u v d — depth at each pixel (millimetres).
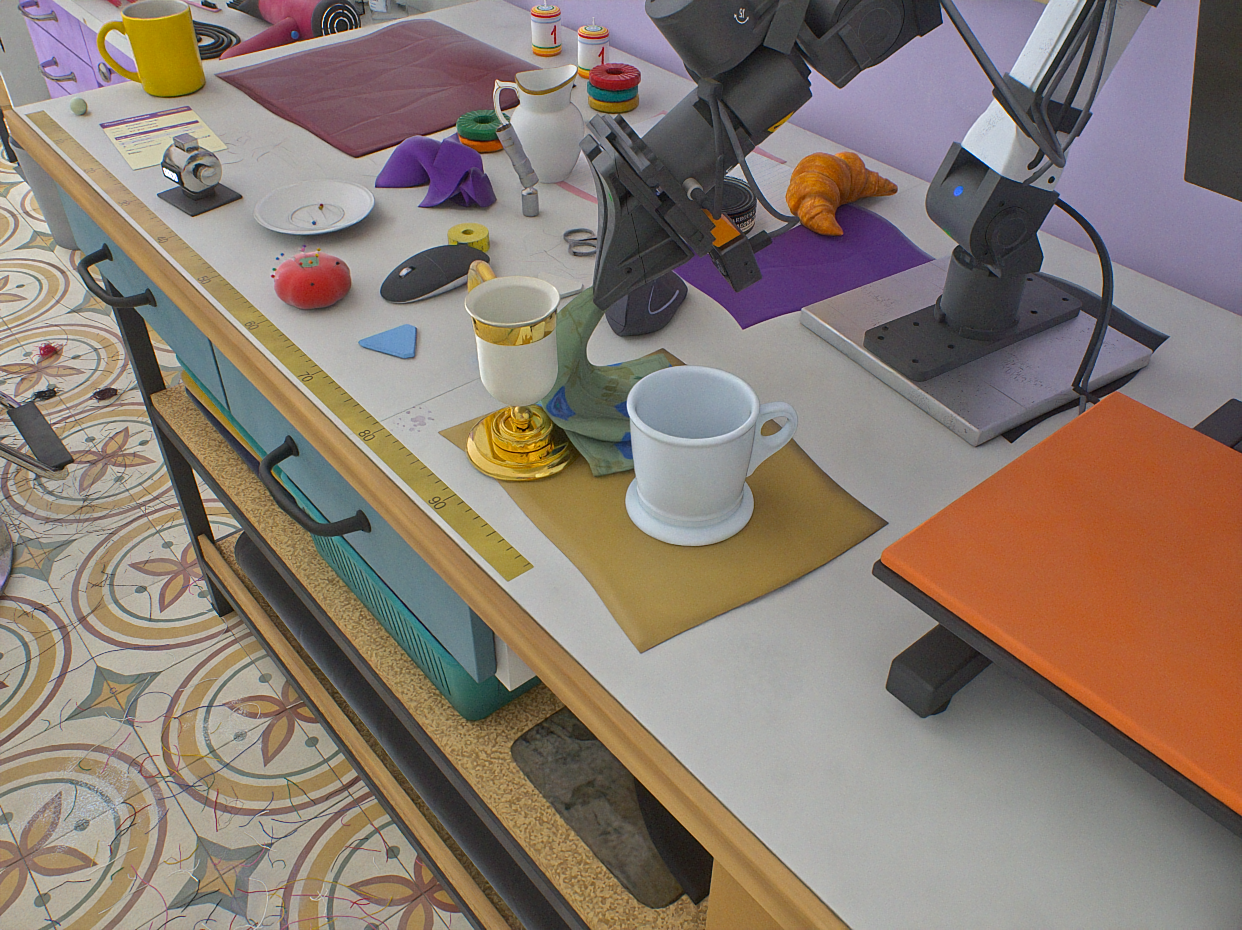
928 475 803
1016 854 568
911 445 830
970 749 618
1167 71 961
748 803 589
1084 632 544
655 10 667
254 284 1003
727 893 812
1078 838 575
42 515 2048
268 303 978
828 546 740
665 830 1028
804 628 687
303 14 1641
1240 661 530
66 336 2515
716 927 855
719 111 689
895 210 1131
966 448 828
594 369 895
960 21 642
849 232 1092
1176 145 981
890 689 629
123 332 1494
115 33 1764
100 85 2061
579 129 1139
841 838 574
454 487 787
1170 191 1003
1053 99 778
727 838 576
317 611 1277
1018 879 557
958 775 604
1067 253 1064
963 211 825
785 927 566
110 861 1508
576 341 796
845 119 1262
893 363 879
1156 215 1022
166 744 1657
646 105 1342
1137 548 591
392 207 1124
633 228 752
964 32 641
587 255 1046
